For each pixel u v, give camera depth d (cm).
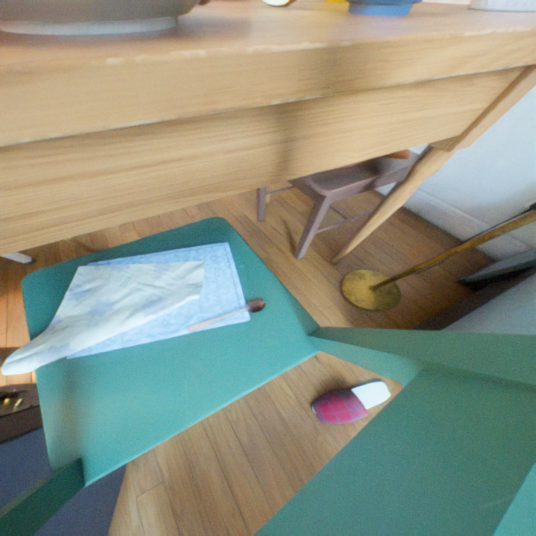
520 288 46.7
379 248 93.8
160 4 9.5
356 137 21.7
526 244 79.7
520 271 73.3
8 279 82.5
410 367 10.3
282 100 11.2
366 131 21.5
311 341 28.2
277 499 48.0
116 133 12.4
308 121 17.4
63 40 8.9
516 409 5.4
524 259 63.8
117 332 27.3
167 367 26.1
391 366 12.1
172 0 9.6
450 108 24.0
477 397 6.4
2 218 14.1
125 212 17.9
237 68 9.1
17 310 74.8
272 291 32.6
